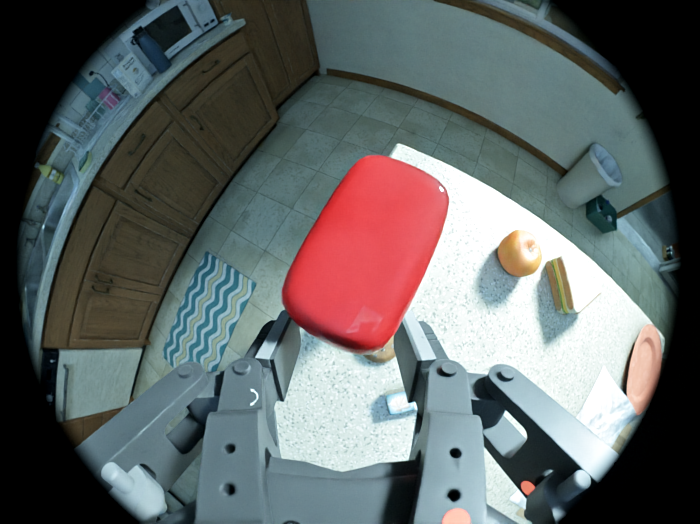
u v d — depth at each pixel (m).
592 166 0.814
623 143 0.632
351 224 0.074
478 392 0.054
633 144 0.570
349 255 0.072
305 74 1.468
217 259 1.301
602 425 0.173
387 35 1.074
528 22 0.516
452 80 1.198
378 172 0.079
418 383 0.068
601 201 1.066
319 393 0.252
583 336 0.227
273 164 1.435
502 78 0.953
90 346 0.673
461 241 0.282
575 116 0.798
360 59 1.379
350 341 0.067
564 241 0.266
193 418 0.055
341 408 0.245
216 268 1.286
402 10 0.837
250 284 1.243
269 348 0.072
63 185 0.528
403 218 0.074
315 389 0.253
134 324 0.987
